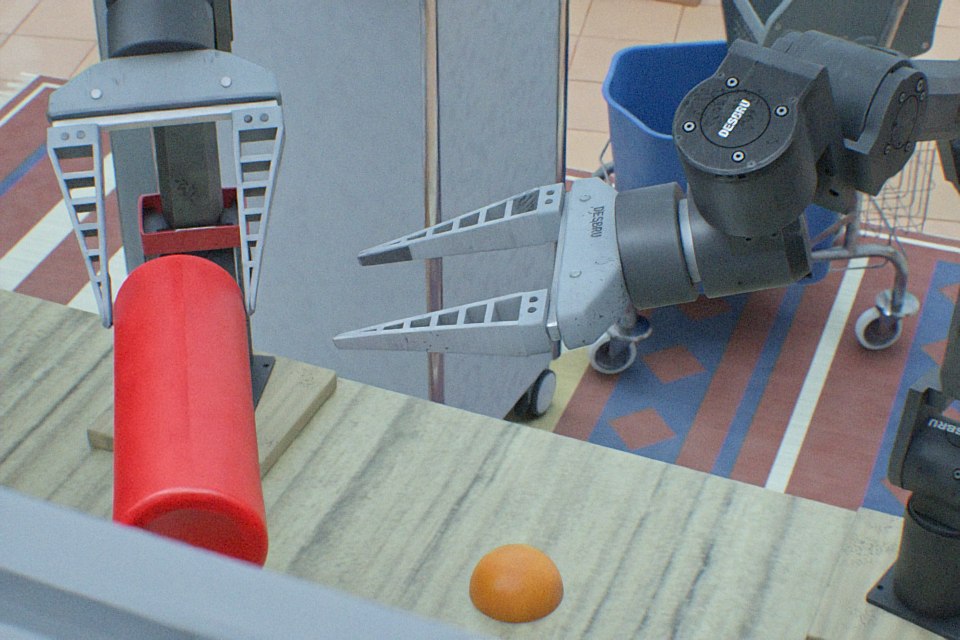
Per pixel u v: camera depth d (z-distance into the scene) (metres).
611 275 0.913
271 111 1.037
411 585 1.462
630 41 3.996
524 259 2.713
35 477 1.571
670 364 3.058
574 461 1.582
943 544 1.352
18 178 3.557
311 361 2.631
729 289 0.926
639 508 1.532
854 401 2.973
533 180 2.665
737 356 3.073
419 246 1.006
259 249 1.021
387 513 1.531
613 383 3.018
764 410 2.957
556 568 1.449
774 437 2.902
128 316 0.976
